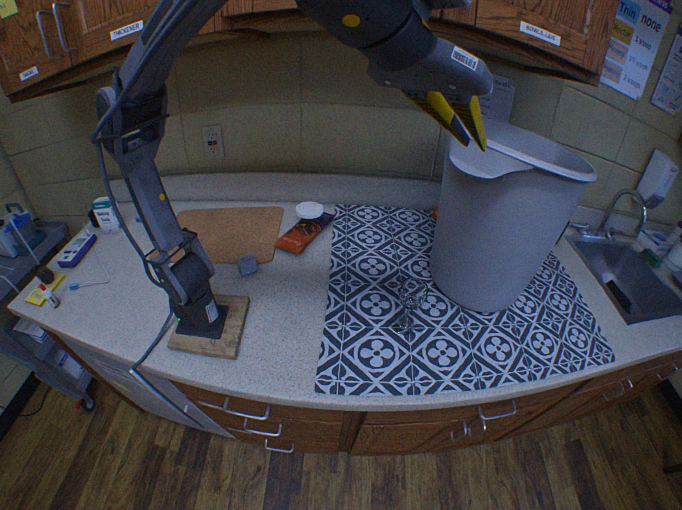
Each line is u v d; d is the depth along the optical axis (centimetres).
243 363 43.7
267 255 66.7
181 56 59.5
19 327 69.0
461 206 44.3
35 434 68.1
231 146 78.9
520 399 49.8
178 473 79.5
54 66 31.0
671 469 55.1
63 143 72.9
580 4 24.2
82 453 71.0
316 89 68.1
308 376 42.8
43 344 67.5
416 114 71.0
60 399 87.9
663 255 74.0
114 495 61.9
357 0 10.6
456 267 50.5
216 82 65.9
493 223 40.0
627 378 55.9
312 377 42.7
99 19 27.9
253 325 50.5
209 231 73.7
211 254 65.9
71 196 89.8
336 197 86.7
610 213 80.7
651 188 64.4
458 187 43.7
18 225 60.8
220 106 70.7
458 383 41.1
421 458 95.8
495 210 38.6
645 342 41.2
